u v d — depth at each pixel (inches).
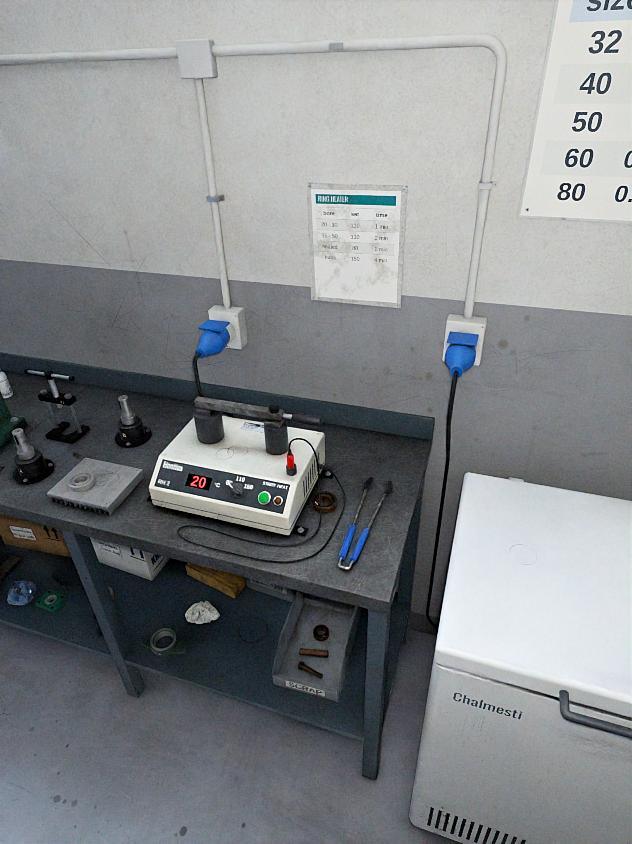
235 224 54.47
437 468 62.87
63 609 74.52
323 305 56.22
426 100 43.45
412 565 68.86
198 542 48.97
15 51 52.06
